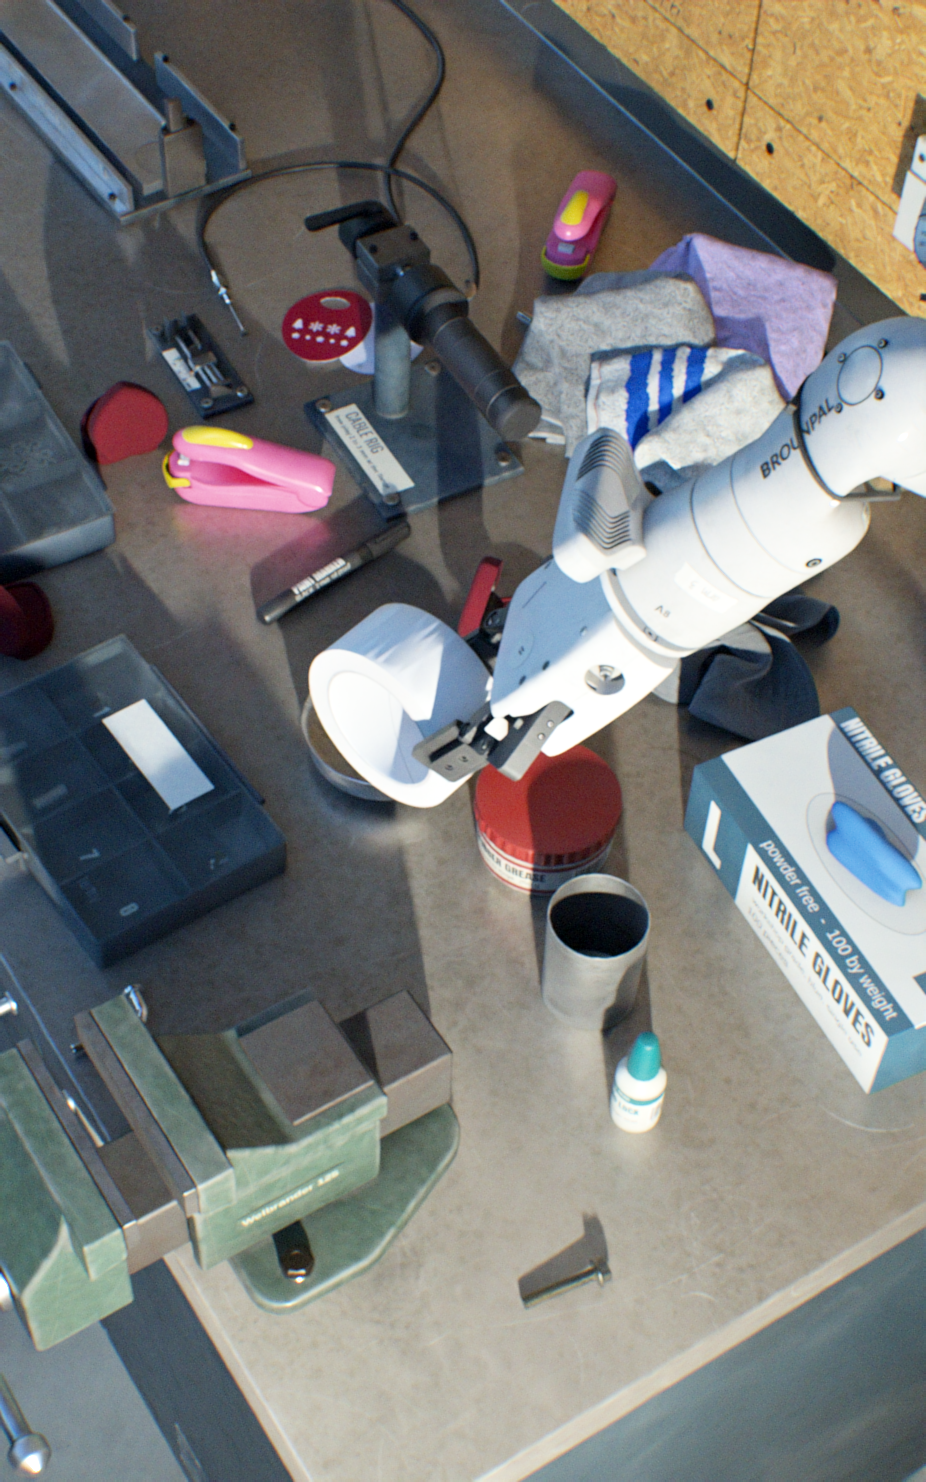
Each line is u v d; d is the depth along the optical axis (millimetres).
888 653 1555
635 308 1678
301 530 1618
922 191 1557
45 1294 1146
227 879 1385
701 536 1031
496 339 1757
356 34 2020
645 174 1898
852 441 949
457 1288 1244
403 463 1654
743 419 1635
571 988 1318
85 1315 1190
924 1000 1293
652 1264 1256
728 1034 1354
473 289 1577
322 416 1684
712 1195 1284
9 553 1552
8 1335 2157
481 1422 1195
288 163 1896
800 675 1512
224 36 2013
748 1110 1321
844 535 1011
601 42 1913
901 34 1569
